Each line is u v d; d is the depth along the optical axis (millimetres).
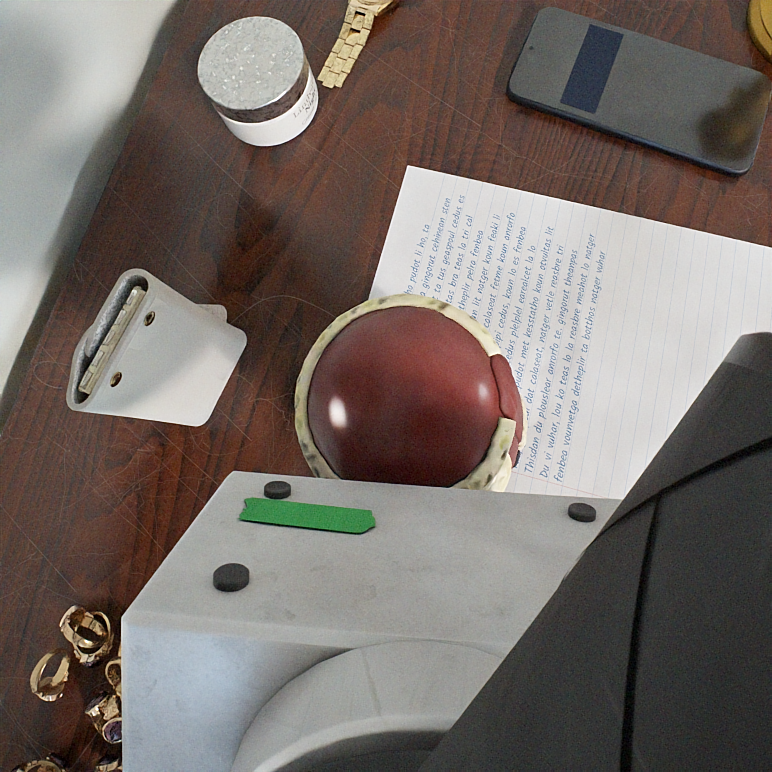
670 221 350
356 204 367
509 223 356
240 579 100
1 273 347
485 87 385
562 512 135
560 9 388
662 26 389
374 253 357
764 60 377
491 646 90
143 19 418
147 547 317
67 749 290
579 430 319
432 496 140
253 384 339
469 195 363
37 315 384
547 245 350
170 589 99
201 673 91
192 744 92
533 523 129
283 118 358
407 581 106
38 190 361
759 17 377
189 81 403
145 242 370
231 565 104
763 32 374
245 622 92
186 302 268
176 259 365
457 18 403
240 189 376
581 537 124
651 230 348
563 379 327
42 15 331
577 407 322
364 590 102
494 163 369
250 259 362
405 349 162
